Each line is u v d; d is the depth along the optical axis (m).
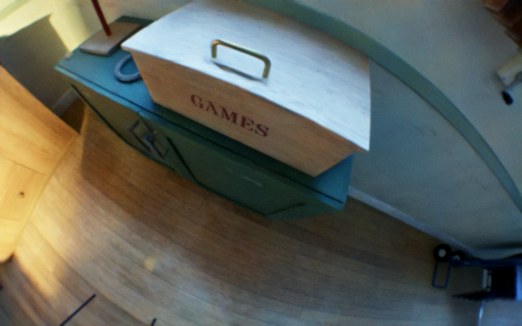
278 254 1.007
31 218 0.665
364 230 1.173
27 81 0.613
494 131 0.333
